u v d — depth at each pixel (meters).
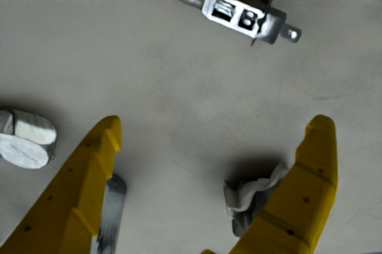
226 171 0.251
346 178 0.250
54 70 0.198
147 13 0.172
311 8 0.167
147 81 0.200
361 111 0.208
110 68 0.195
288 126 0.219
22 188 0.275
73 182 0.117
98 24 0.178
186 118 0.218
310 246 0.096
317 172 0.107
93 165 0.124
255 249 0.094
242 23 0.161
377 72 0.190
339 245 0.313
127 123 0.223
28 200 0.286
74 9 0.173
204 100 0.208
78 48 0.187
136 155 0.243
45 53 0.190
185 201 0.278
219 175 0.254
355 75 0.192
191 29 0.177
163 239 0.319
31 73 0.200
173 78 0.198
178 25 0.176
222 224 0.298
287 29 0.157
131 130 0.227
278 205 0.102
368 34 0.175
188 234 0.311
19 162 0.224
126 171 0.256
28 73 0.200
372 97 0.201
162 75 0.197
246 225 0.243
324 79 0.194
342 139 0.225
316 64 0.188
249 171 0.250
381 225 0.289
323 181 0.105
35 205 0.113
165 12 0.172
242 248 0.094
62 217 0.109
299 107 0.208
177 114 0.216
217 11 0.160
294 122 0.217
